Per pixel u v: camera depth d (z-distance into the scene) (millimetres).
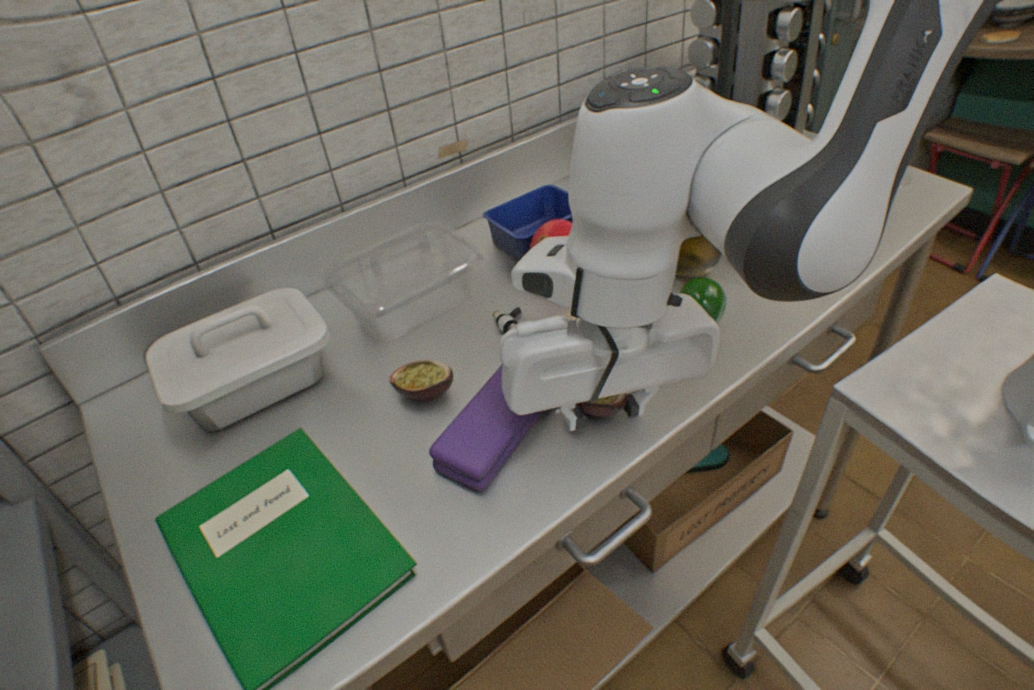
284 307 692
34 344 670
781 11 805
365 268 866
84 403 709
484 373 680
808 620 1251
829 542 1381
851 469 1524
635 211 415
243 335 660
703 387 631
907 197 878
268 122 723
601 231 434
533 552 526
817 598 1285
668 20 1042
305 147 765
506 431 568
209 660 462
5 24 532
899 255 777
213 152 701
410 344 732
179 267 739
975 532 1343
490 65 871
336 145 788
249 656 448
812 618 1253
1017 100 1954
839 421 694
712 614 1290
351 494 555
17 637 572
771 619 1074
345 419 648
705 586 1117
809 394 1730
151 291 731
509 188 960
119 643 903
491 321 750
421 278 838
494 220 875
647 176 401
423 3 768
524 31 878
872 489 1472
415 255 886
